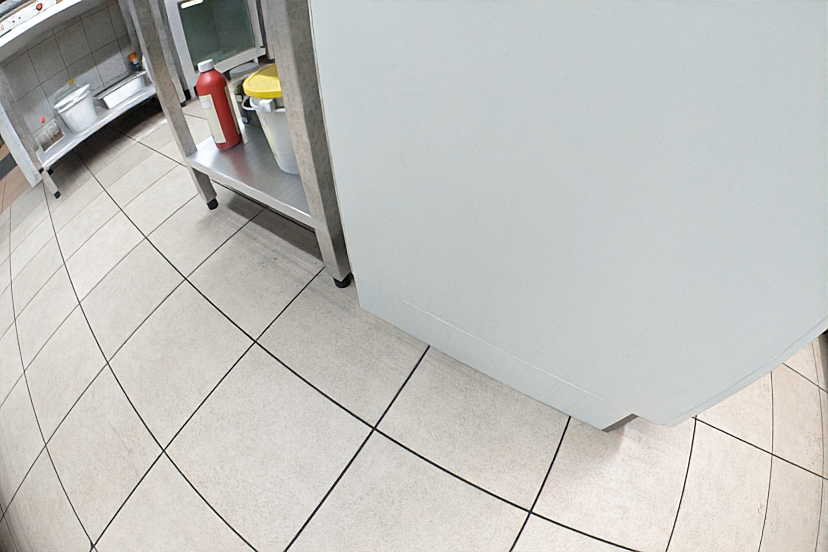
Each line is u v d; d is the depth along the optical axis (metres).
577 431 0.520
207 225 0.848
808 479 0.331
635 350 0.346
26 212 0.975
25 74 0.790
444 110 0.283
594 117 0.213
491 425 0.536
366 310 0.684
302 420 0.534
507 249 0.360
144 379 0.548
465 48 0.229
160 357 0.585
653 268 0.266
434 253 0.435
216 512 0.409
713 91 0.144
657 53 0.153
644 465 0.464
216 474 0.453
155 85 0.565
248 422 0.522
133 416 0.493
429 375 0.597
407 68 0.269
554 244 0.319
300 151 0.455
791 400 0.480
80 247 0.797
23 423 0.400
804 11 0.062
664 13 0.132
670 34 0.139
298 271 0.746
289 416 0.537
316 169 0.473
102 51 1.202
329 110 0.354
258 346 0.621
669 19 0.132
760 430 0.455
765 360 0.229
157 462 0.444
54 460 0.377
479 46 0.222
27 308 0.619
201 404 0.533
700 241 0.219
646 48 0.156
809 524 0.255
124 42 1.307
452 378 0.593
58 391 0.484
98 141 1.387
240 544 0.380
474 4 0.198
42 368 0.509
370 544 0.405
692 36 0.130
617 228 0.265
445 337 0.579
